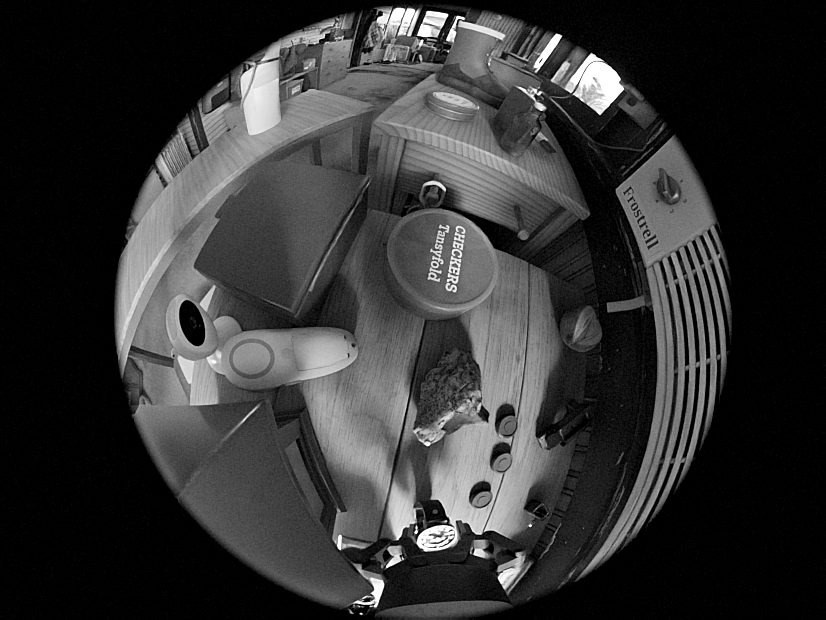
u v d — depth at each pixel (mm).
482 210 384
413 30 2157
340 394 217
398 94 1757
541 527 205
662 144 103
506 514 208
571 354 302
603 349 266
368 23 945
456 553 90
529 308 304
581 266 374
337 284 249
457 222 251
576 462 244
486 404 250
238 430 64
